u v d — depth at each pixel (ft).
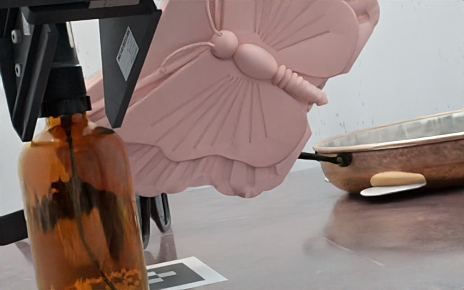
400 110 3.283
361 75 3.238
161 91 1.700
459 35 3.312
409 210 2.171
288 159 1.774
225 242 2.122
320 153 2.511
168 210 2.451
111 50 1.462
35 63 1.343
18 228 2.068
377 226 2.043
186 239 2.232
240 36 1.692
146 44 1.366
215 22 1.718
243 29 1.689
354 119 3.243
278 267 1.795
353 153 2.380
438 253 1.713
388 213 2.173
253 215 2.427
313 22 1.702
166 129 1.718
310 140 3.226
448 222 1.972
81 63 3.037
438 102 3.319
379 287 1.541
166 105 1.707
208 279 1.780
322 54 1.716
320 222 2.190
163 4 1.785
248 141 1.743
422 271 1.601
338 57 1.721
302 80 1.711
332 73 1.727
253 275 1.760
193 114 1.717
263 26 1.694
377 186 2.380
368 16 1.727
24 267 2.188
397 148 2.311
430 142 2.274
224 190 1.775
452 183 2.323
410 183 2.336
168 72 1.709
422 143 2.279
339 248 1.880
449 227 1.921
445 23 3.302
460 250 1.710
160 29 1.718
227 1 1.674
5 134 2.982
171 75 1.707
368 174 2.369
